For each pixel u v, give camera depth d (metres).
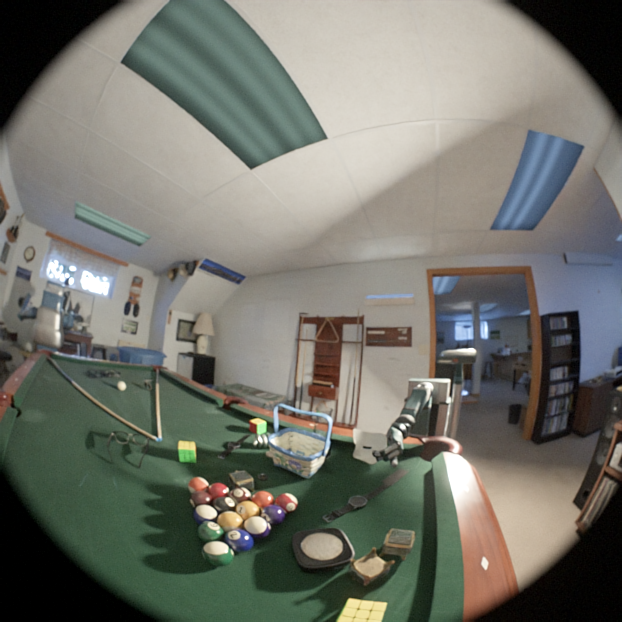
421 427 0.802
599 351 0.704
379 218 1.652
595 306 0.856
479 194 1.074
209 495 0.287
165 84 0.421
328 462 0.596
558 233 1.009
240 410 0.983
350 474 0.512
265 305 3.164
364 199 1.434
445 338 6.907
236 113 0.728
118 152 0.723
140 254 2.508
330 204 1.538
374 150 0.967
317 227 1.894
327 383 2.355
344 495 0.399
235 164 1.114
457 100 0.489
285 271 3.140
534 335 1.433
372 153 0.992
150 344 3.098
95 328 2.182
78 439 0.235
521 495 0.438
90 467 0.177
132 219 1.573
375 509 0.325
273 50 0.392
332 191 1.383
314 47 0.386
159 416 0.694
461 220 1.435
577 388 0.778
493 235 1.496
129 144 0.705
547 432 0.891
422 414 0.814
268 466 0.535
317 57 0.438
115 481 0.198
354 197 1.425
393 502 0.343
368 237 1.991
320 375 2.495
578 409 0.666
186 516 0.215
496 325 5.979
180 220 1.732
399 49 0.333
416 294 2.213
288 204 1.566
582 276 1.046
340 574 0.125
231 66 0.443
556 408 0.912
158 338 2.941
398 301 2.211
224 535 0.184
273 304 3.096
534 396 1.224
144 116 0.559
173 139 0.804
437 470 0.414
